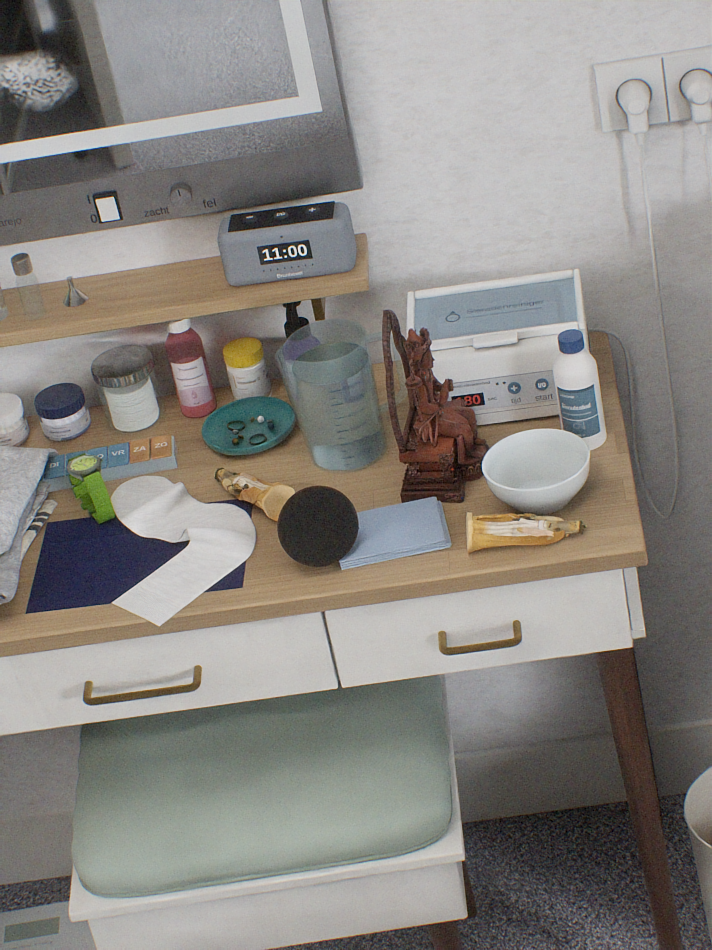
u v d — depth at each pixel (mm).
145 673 2617
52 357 2922
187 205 2748
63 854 3356
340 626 2583
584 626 2584
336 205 2742
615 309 2889
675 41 2698
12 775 3291
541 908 3168
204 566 2618
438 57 2707
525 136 2762
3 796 3312
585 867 3216
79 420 2873
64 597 2619
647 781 2758
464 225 2825
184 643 2594
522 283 2788
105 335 2905
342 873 2679
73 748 3265
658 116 2737
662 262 2854
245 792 2731
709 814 2977
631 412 2933
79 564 2666
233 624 2580
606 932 3113
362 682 2625
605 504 2589
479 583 2537
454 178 2791
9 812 3328
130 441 2858
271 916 2740
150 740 2836
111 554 2671
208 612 2557
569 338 2615
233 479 2714
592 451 2675
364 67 2713
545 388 2709
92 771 2819
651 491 3036
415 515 2611
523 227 2827
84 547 2691
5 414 2863
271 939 2760
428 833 2673
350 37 2693
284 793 2718
